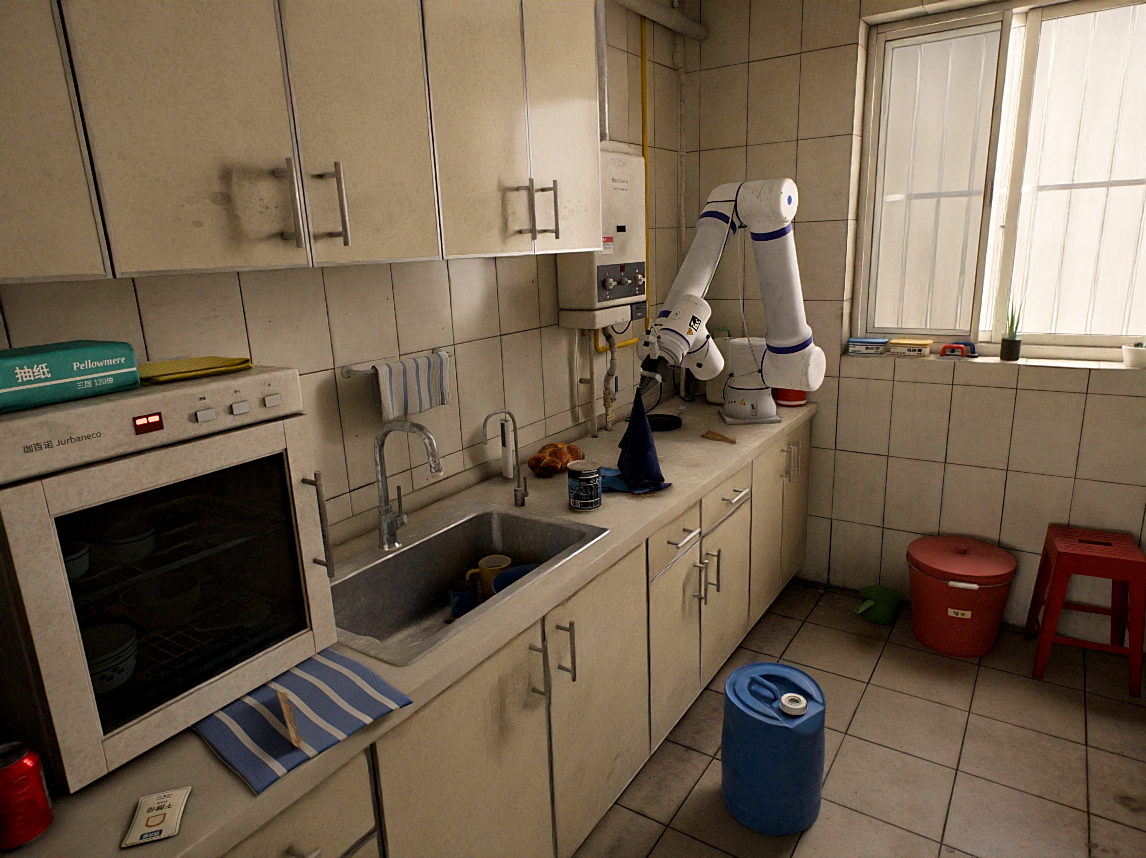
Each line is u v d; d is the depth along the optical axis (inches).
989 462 105.89
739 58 112.00
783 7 107.02
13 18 34.19
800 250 113.55
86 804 37.12
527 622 55.19
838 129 106.69
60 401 36.93
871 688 95.60
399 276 71.81
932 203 107.19
